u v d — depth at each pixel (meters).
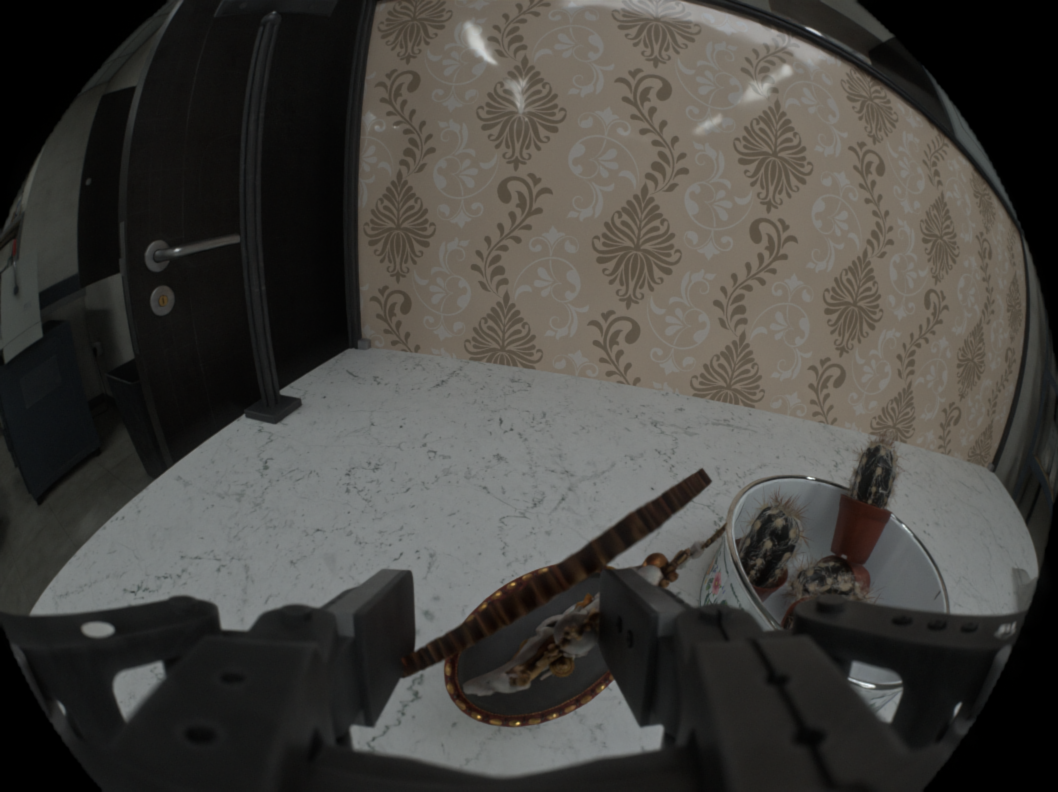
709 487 0.437
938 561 0.304
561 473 0.445
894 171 0.377
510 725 0.148
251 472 0.395
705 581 0.279
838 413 0.607
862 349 0.544
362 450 0.453
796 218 0.487
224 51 0.347
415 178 0.590
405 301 0.698
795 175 0.454
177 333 0.517
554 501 0.402
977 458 0.528
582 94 0.478
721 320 0.595
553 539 0.356
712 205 0.517
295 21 0.433
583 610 0.119
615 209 0.556
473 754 0.190
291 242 0.702
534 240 0.605
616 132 0.498
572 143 0.520
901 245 0.437
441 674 0.236
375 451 0.454
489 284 0.654
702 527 0.378
